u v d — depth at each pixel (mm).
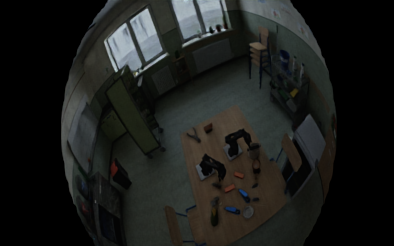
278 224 1289
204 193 1201
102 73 2599
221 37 3238
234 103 2795
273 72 2729
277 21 1610
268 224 1369
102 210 1476
